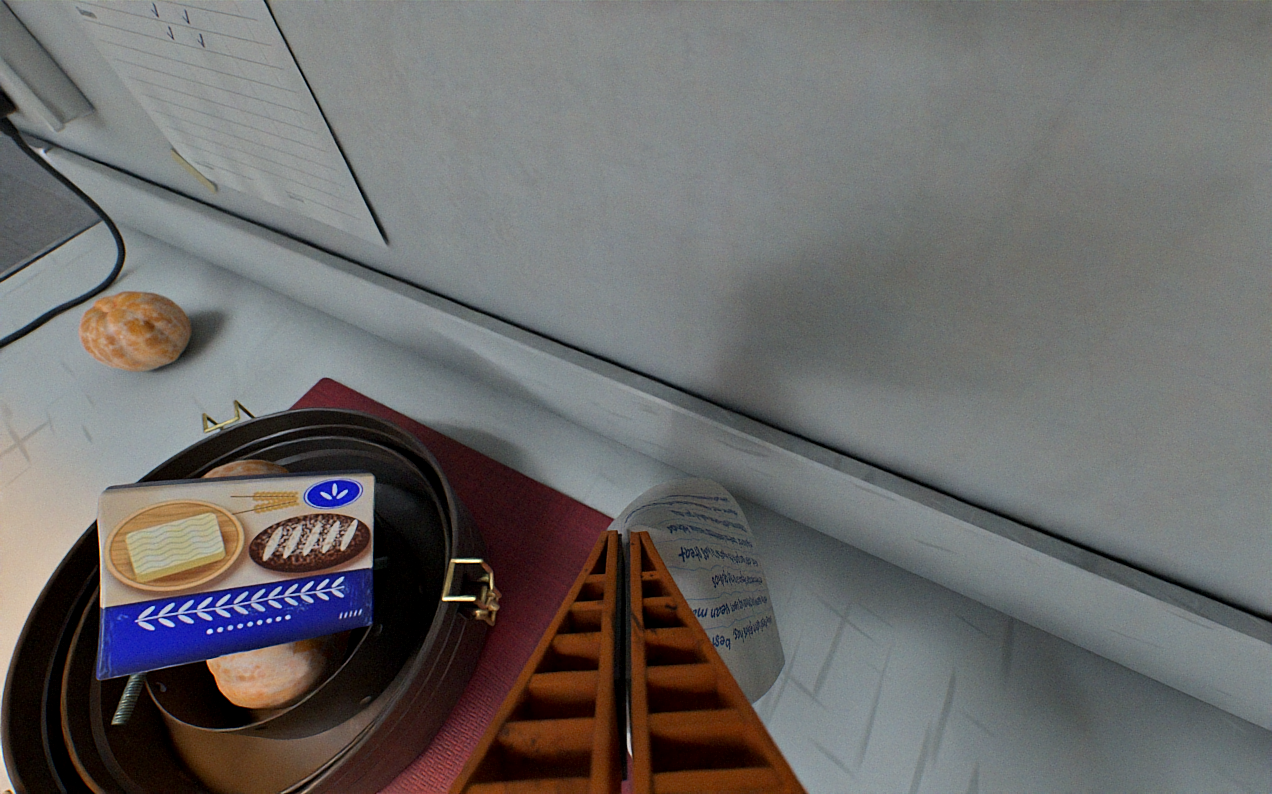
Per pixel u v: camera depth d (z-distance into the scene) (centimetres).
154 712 30.5
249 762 29.3
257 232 44.6
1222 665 25.6
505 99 23.5
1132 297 17.3
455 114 25.6
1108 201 15.7
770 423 31.8
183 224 50.0
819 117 17.8
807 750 28.4
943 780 27.3
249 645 24.1
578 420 40.1
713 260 24.6
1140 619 26.0
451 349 41.6
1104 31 13.1
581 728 7.6
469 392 43.3
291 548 24.8
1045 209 16.6
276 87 30.5
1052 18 13.4
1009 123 15.4
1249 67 12.4
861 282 21.7
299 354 46.7
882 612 32.0
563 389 37.5
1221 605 24.3
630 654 9.2
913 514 28.5
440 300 38.7
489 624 32.7
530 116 23.5
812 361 26.3
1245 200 14.2
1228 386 17.9
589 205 25.8
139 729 28.9
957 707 29.1
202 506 23.0
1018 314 19.5
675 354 31.3
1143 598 24.8
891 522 30.1
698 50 18.1
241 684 26.9
